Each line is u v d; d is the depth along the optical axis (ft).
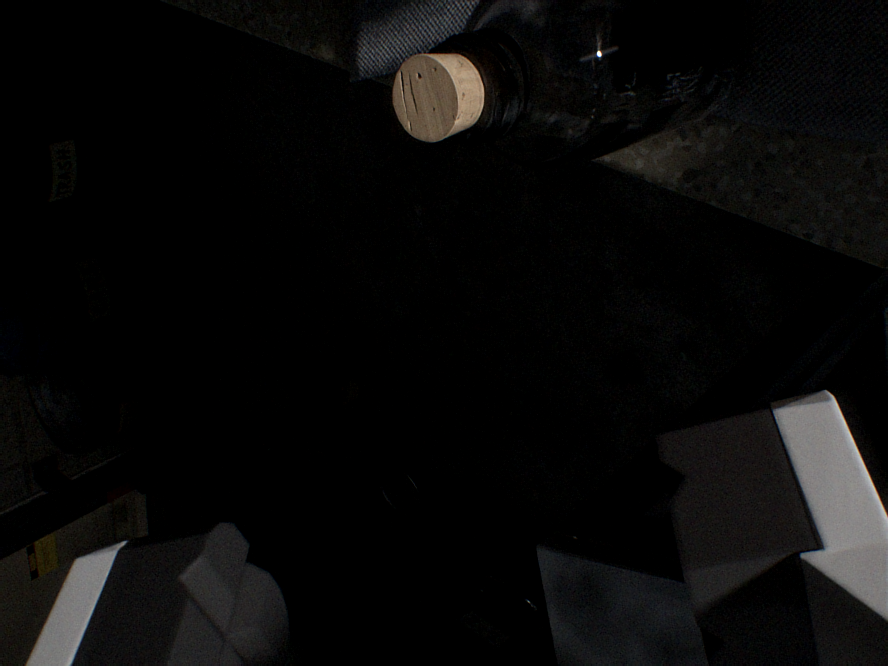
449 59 0.524
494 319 5.016
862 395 3.891
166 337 6.854
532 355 4.937
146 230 6.152
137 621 0.258
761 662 0.236
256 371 6.571
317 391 5.562
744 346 4.151
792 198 0.765
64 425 6.876
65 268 5.661
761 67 0.739
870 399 3.876
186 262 6.344
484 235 4.858
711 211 4.026
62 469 7.529
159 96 5.742
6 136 4.949
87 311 5.786
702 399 2.156
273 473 6.619
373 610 4.627
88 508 7.683
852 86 0.702
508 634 4.596
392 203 5.188
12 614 7.631
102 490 7.460
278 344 6.300
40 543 7.558
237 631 0.287
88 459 7.708
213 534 0.281
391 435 5.821
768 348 2.384
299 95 5.350
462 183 4.829
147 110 5.667
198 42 5.689
